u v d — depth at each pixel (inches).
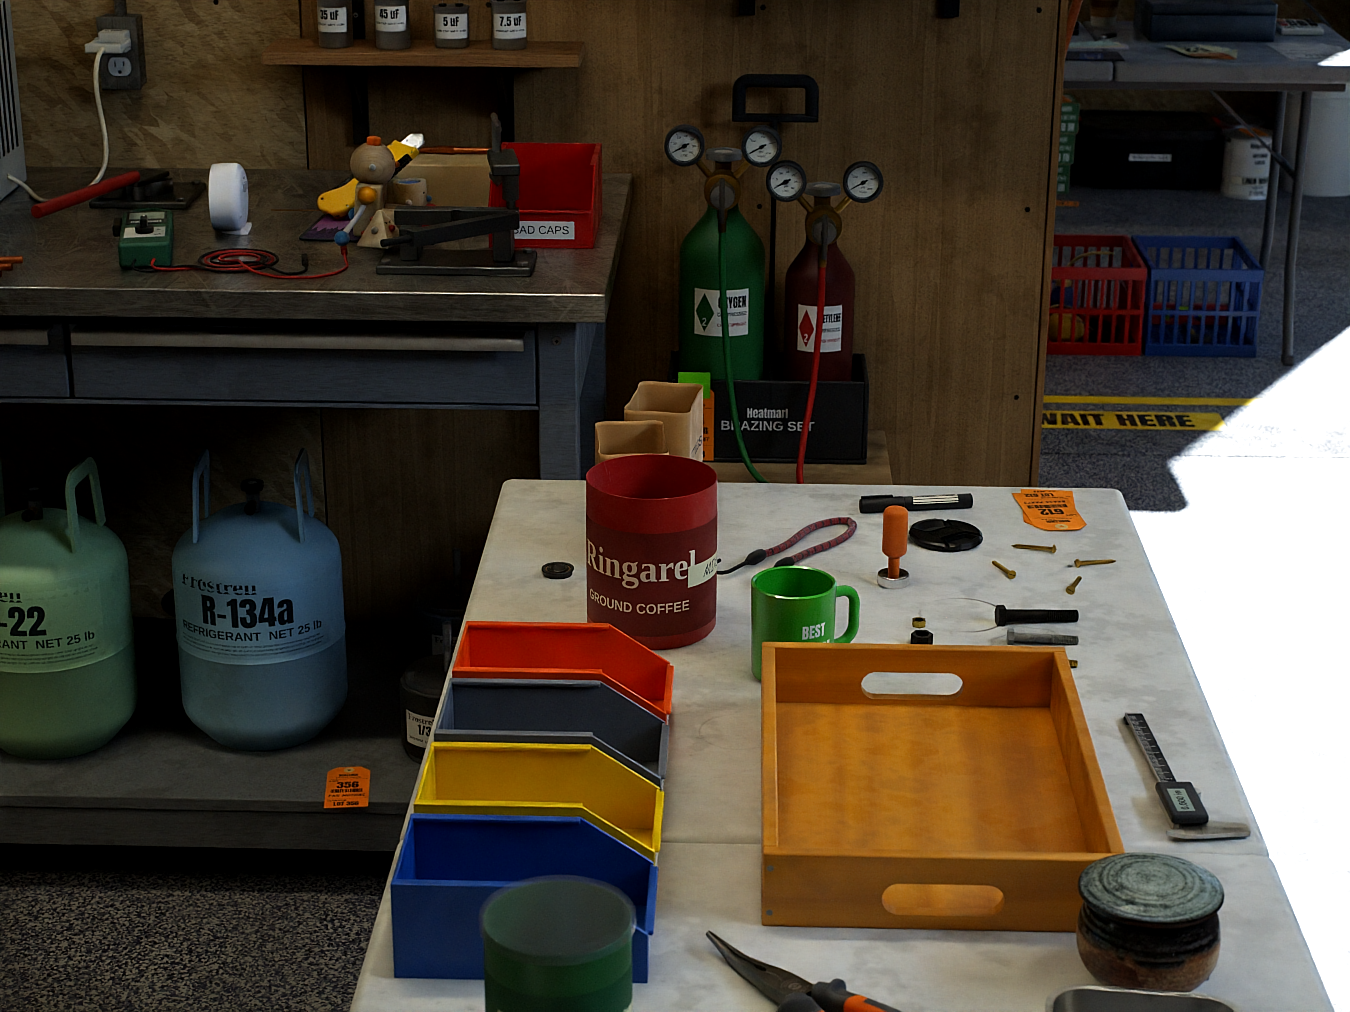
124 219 124.17
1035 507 106.05
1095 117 295.71
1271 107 306.10
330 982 122.79
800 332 137.88
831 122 139.54
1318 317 239.47
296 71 139.49
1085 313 225.46
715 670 89.84
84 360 119.65
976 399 145.34
